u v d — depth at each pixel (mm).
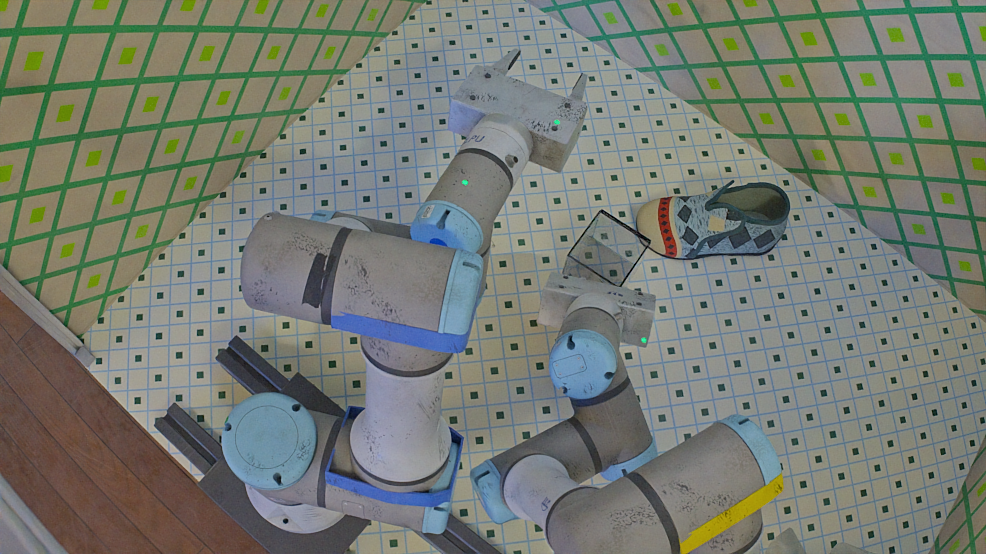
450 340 602
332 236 610
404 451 707
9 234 813
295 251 600
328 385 1029
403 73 1228
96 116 832
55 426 1792
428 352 624
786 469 996
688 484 584
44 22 689
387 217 1128
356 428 741
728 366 1052
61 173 835
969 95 842
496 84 853
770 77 1064
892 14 846
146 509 1725
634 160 1176
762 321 1079
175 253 1097
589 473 798
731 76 1114
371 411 693
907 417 1025
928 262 1094
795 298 1094
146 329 1051
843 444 1009
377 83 1220
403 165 1162
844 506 975
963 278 1060
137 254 1050
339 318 608
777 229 1051
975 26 769
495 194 765
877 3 851
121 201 957
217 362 1036
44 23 690
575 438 795
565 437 797
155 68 869
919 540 953
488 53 1248
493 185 765
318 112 1196
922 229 1058
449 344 605
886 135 989
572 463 787
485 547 913
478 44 1255
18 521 139
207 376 1028
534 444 799
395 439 697
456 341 603
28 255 860
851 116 1010
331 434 765
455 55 1245
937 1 785
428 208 738
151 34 830
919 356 1062
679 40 1132
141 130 912
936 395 1038
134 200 978
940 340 1072
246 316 1063
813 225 1142
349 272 596
